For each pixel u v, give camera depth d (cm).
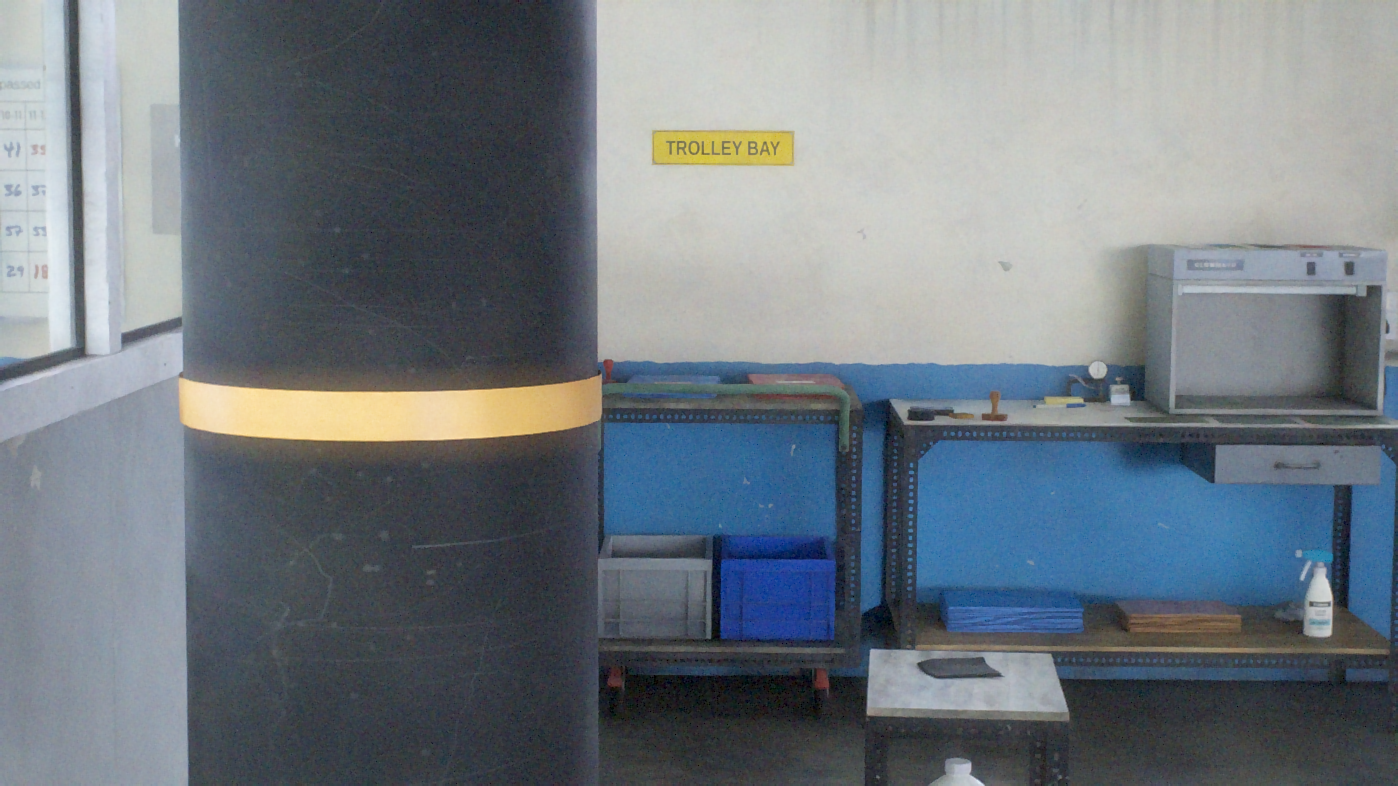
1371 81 649.6
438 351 87.3
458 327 87.5
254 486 88.5
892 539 663.7
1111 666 606.0
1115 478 661.7
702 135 653.4
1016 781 557.2
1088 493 662.3
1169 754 583.6
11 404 198.8
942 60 650.7
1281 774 565.2
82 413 222.6
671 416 606.1
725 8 650.1
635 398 616.9
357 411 86.9
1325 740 598.9
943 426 600.4
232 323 88.6
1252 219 653.9
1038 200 654.2
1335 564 662.6
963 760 450.0
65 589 217.4
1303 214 653.5
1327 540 662.7
